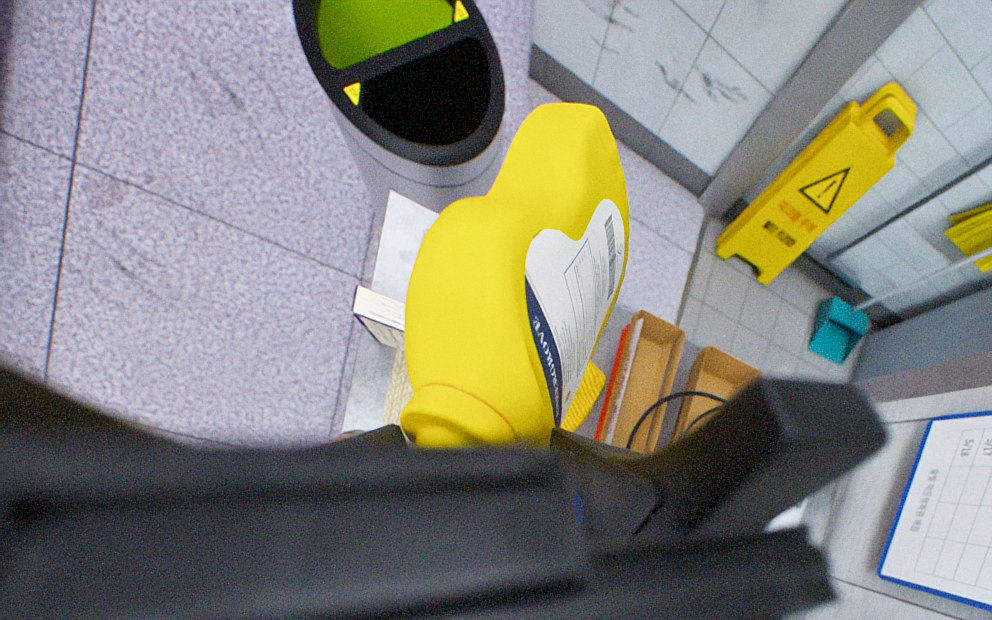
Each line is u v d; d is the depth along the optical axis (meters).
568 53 1.030
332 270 1.034
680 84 1.032
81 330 0.887
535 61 1.071
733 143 1.150
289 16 0.918
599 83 1.084
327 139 0.983
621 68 1.032
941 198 1.146
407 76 0.670
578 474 0.113
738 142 1.143
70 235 0.855
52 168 0.829
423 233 0.375
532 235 0.116
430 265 0.106
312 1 0.595
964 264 1.242
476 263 0.104
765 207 1.220
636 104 1.114
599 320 0.189
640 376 0.468
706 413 0.496
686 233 1.383
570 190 0.136
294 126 0.956
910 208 1.162
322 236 1.014
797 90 0.959
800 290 1.613
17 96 0.795
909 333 1.589
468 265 0.104
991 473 0.378
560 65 1.064
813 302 1.649
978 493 0.385
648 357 0.467
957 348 1.398
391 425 0.117
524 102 1.127
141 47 0.844
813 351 1.696
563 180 0.136
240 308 0.980
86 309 0.884
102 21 0.818
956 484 0.404
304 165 0.976
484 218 0.107
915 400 0.485
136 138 0.865
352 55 0.723
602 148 0.151
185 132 0.890
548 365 0.133
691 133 1.154
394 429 0.115
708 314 1.474
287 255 0.995
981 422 0.396
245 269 0.970
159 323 0.931
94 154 0.847
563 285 0.136
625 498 0.080
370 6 0.682
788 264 1.417
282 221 0.980
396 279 0.377
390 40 0.744
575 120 0.142
